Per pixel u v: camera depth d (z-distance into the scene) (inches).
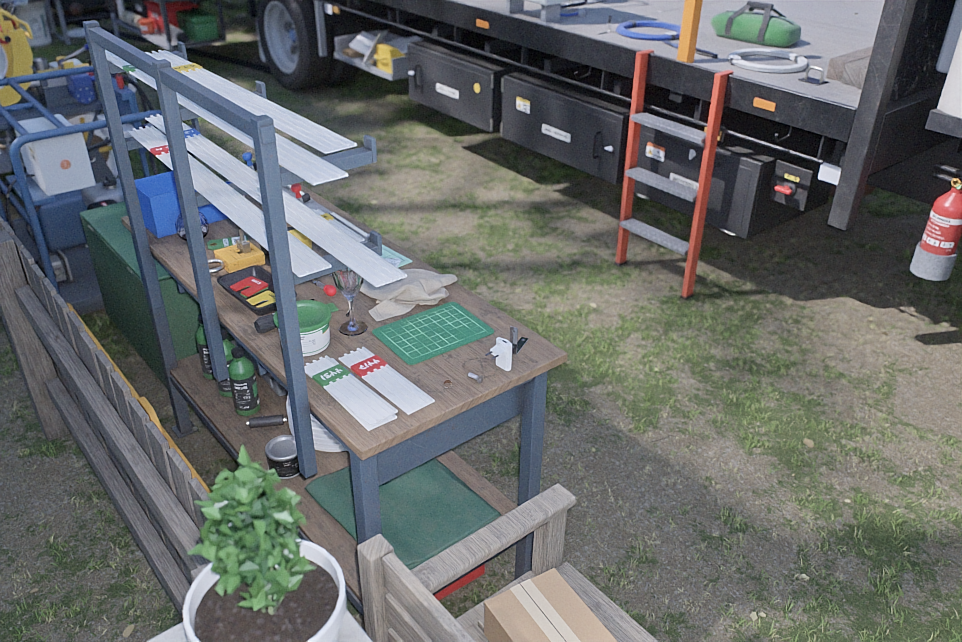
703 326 137.06
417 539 82.25
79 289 136.73
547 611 62.81
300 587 47.36
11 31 155.27
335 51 238.71
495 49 170.31
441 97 188.67
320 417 66.70
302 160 58.43
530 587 64.73
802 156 119.87
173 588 78.76
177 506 68.89
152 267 92.30
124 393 73.98
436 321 77.90
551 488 68.97
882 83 107.09
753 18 142.19
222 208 70.81
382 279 60.05
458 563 62.01
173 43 252.12
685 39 129.87
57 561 93.16
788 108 118.65
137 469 72.66
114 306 127.00
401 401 67.43
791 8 169.27
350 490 87.88
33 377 105.55
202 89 61.63
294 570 44.23
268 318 75.72
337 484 88.20
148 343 116.79
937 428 115.15
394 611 56.82
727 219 137.22
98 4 323.17
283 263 60.31
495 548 63.53
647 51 134.65
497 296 143.96
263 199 57.89
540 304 142.04
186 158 70.91
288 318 62.68
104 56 79.99
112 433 76.77
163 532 81.95
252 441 94.97
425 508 86.00
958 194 114.25
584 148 157.99
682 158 140.37
